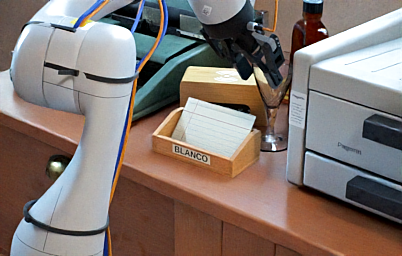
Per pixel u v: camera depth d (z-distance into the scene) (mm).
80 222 766
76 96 738
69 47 732
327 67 1033
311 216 1064
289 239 1030
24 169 1437
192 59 1403
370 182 1023
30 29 746
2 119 1376
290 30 1608
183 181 1148
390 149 994
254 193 1118
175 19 1483
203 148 1221
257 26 1083
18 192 1474
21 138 1411
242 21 1085
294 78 1064
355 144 1027
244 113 1205
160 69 1367
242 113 1205
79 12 817
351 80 1003
